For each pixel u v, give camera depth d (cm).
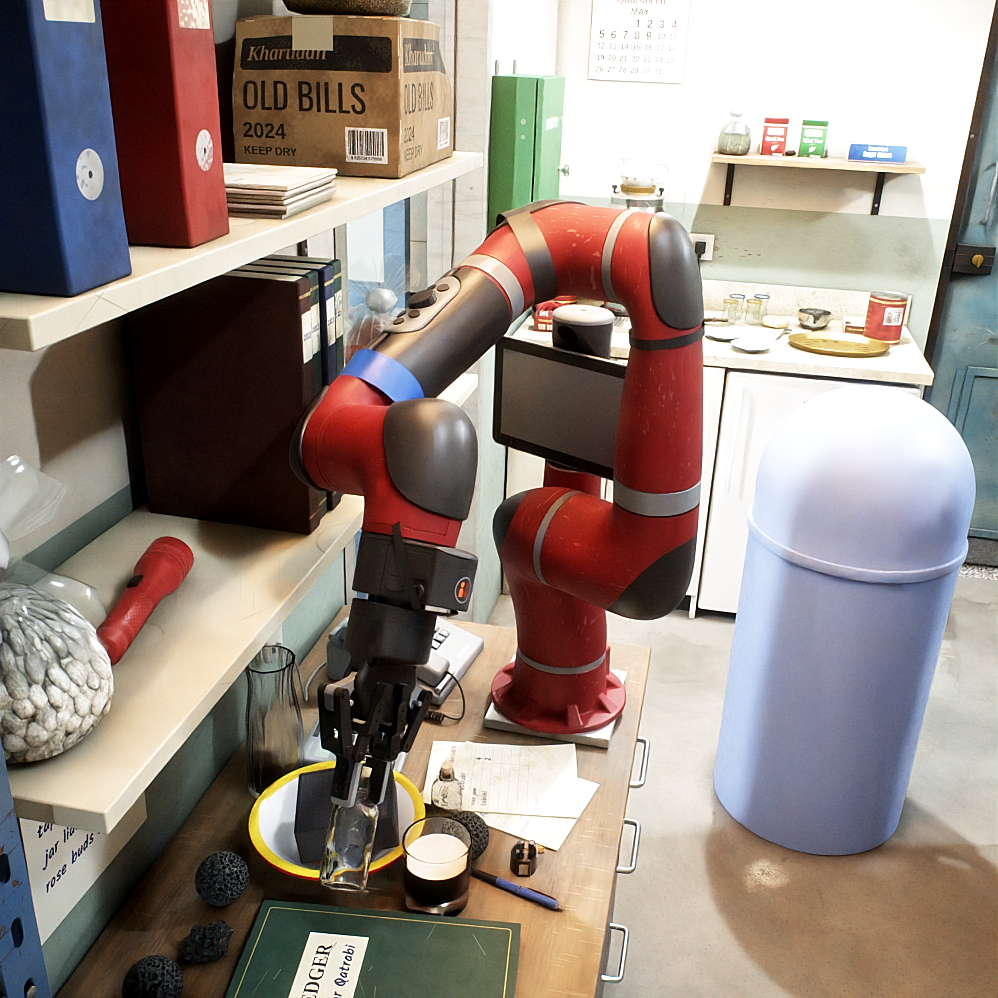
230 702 146.9
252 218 90.0
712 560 332.3
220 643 90.3
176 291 71.4
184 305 103.4
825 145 322.1
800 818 239.6
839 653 221.0
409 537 87.0
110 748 76.5
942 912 227.7
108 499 110.3
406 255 271.2
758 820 246.2
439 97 134.5
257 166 102.1
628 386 118.5
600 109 341.1
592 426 139.3
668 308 111.9
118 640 85.8
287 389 104.4
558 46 336.2
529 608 150.6
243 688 150.7
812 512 213.5
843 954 216.0
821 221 340.6
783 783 238.4
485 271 112.2
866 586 213.7
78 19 58.4
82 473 105.1
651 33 328.7
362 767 87.4
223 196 80.6
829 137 330.3
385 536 87.3
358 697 86.6
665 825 250.2
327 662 166.0
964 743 284.7
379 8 119.2
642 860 239.0
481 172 257.7
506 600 349.2
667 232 110.9
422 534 87.2
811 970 211.9
